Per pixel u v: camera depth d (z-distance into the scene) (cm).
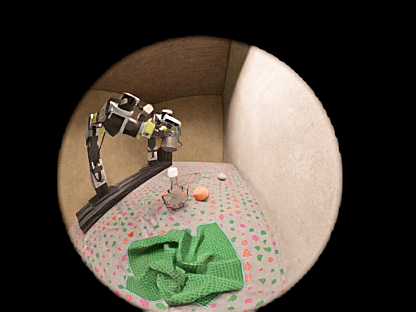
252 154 51.6
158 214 29.8
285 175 21.6
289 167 19.4
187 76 89.6
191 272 12.0
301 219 11.3
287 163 20.3
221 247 18.4
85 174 58.0
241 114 63.8
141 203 34.7
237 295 5.3
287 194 19.9
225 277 10.4
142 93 113.6
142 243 14.5
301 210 12.2
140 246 13.8
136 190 45.0
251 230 22.3
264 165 37.0
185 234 19.2
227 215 29.8
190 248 18.3
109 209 26.4
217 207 34.2
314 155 8.2
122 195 36.1
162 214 30.0
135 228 22.0
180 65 56.0
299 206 13.4
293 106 10.0
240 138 76.3
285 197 20.7
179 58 38.8
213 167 85.7
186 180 58.3
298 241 9.1
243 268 11.0
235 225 25.2
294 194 16.4
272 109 21.8
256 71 16.2
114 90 52.5
